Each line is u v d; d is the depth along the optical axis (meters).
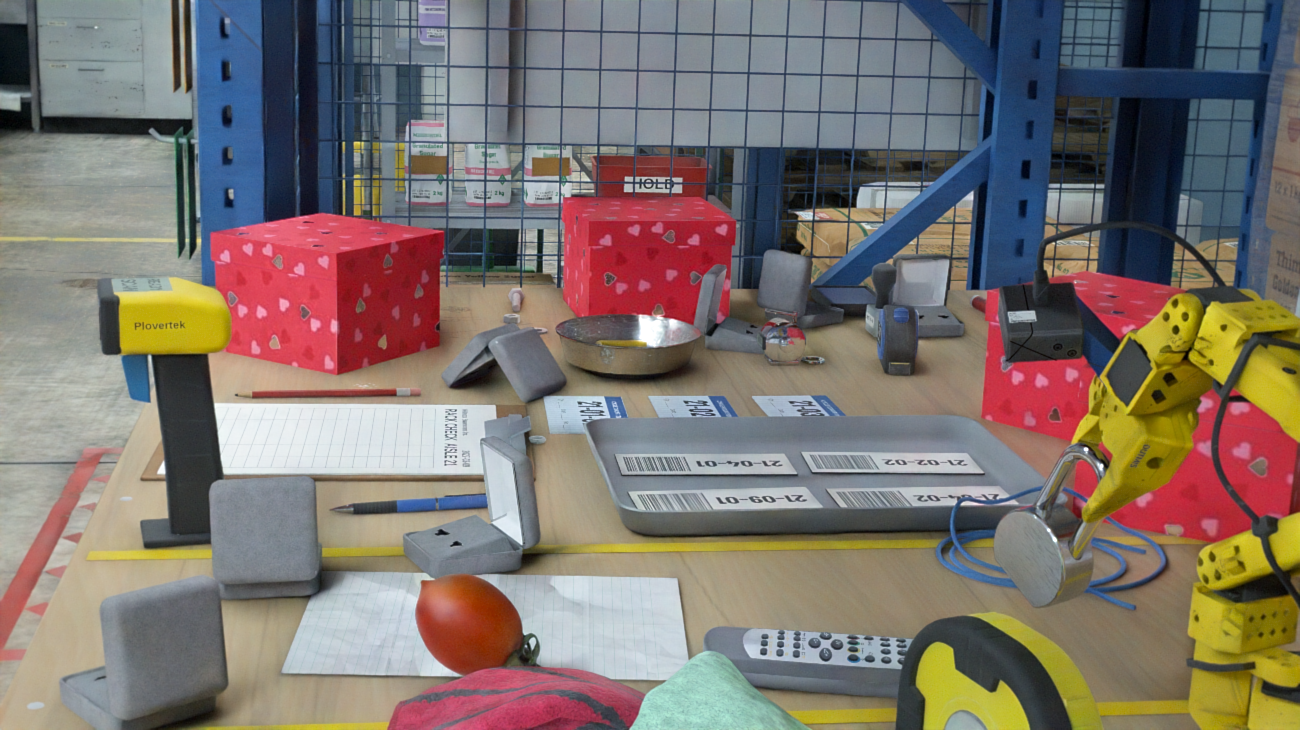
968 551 1.390
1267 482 1.398
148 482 1.483
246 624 1.202
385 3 4.450
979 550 1.393
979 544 1.404
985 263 2.377
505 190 4.765
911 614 1.260
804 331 2.105
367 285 1.855
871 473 1.561
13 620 3.383
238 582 1.226
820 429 1.655
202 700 1.063
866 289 2.297
